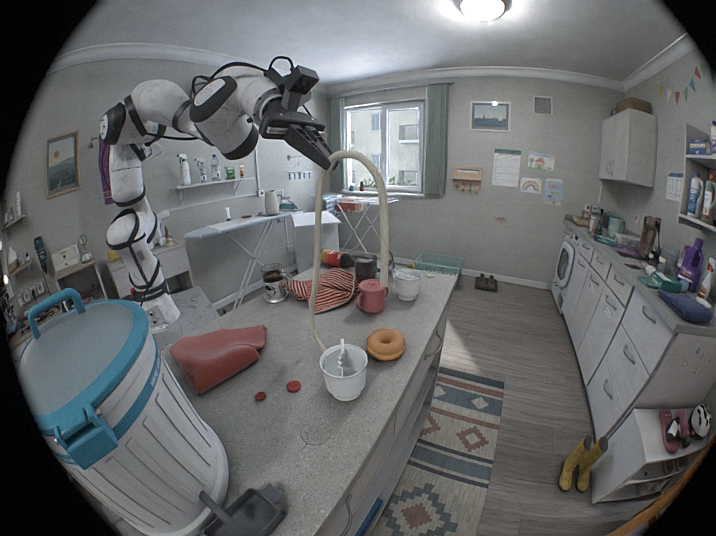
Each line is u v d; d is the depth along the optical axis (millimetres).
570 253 2059
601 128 1892
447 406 1335
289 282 816
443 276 986
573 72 1763
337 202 3021
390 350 529
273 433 355
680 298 613
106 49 699
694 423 344
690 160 679
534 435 1064
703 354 438
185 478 174
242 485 254
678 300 582
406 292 783
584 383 1333
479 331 2041
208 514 178
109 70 843
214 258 2213
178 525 133
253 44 1616
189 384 425
